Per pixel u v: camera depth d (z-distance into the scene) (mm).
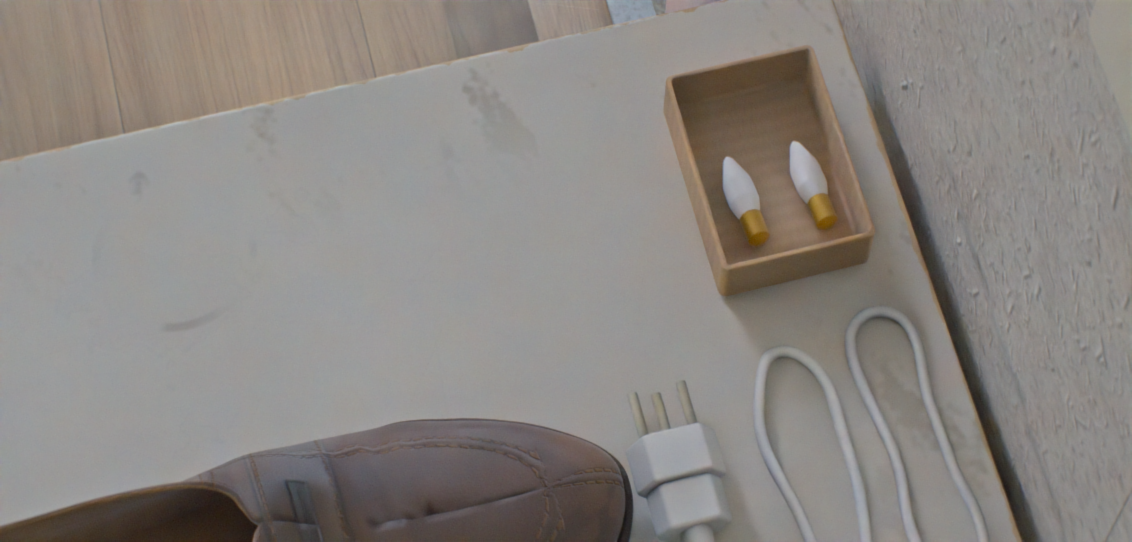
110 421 916
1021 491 930
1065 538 889
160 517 869
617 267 948
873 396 922
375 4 1966
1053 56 801
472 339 933
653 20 1001
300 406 920
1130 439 801
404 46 1949
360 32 1954
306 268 946
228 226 954
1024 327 887
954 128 921
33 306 937
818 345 934
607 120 979
